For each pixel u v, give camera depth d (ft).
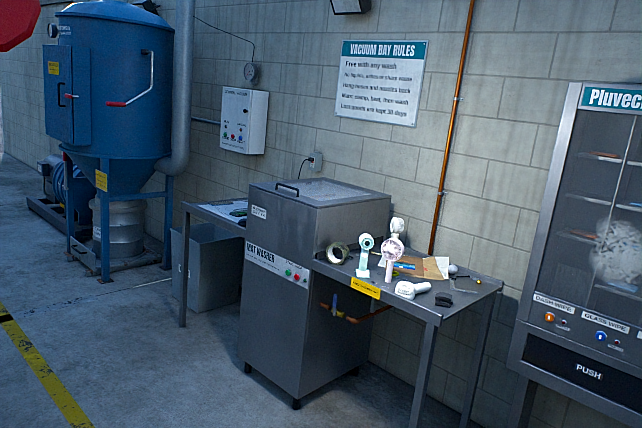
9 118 26.371
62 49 10.981
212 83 12.793
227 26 12.083
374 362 9.888
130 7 11.516
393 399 8.797
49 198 17.488
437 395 8.903
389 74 8.854
